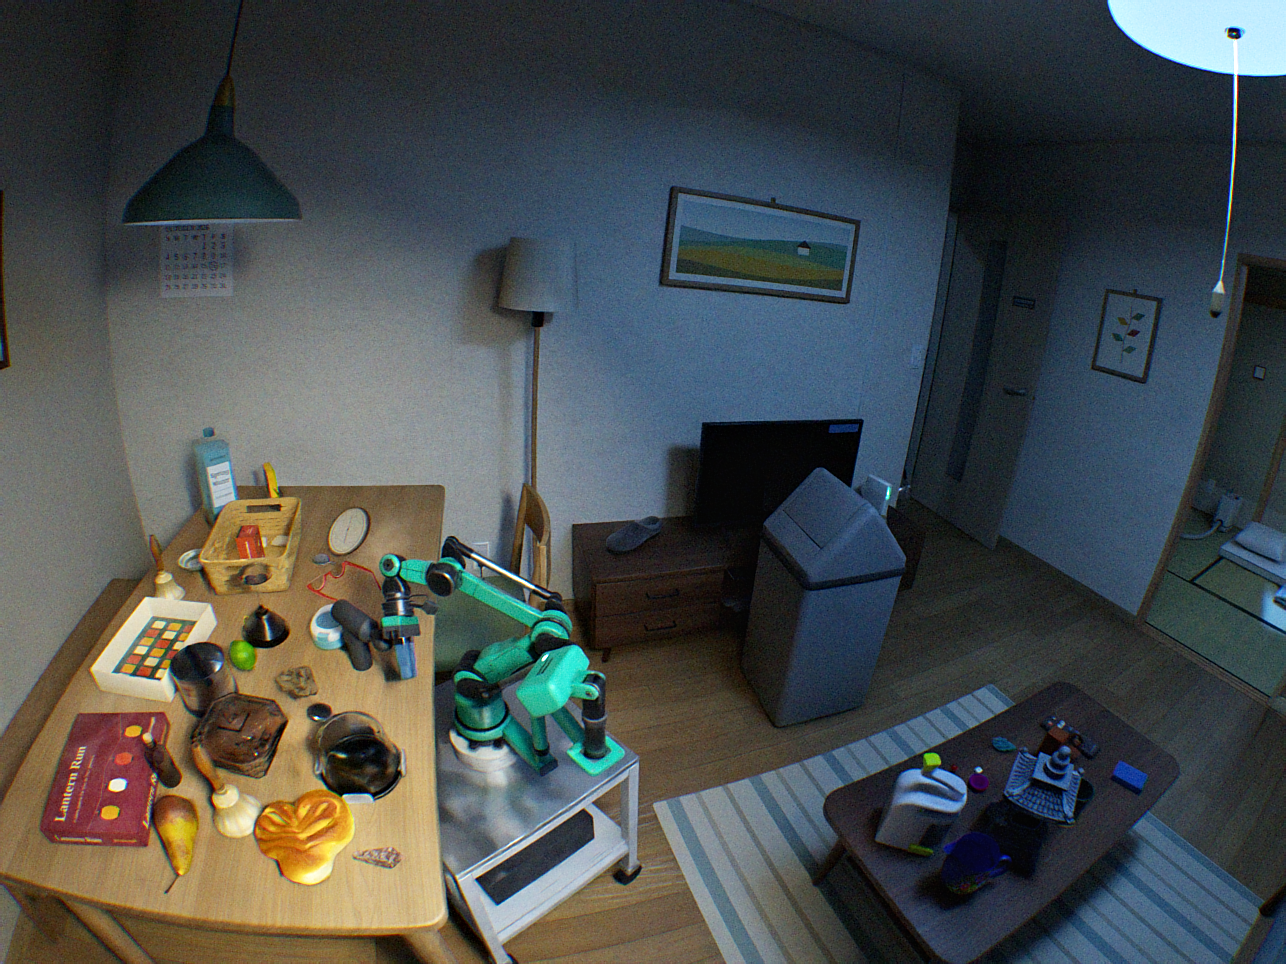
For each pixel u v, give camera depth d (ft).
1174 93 5.442
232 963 1.675
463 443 6.115
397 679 2.779
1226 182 6.279
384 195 5.014
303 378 5.098
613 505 7.162
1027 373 9.718
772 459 7.124
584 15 5.315
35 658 2.098
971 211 11.376
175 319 4.216
